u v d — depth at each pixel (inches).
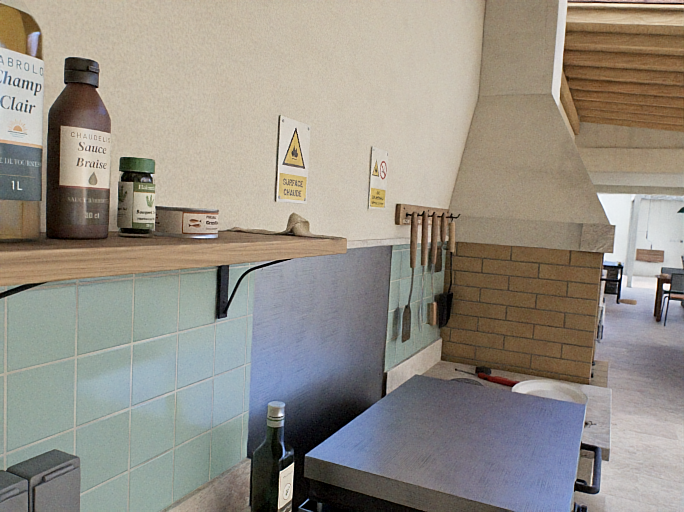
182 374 38.11
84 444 31.22
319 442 58.48
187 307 37.99
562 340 88.58
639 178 453.34
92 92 24.21
